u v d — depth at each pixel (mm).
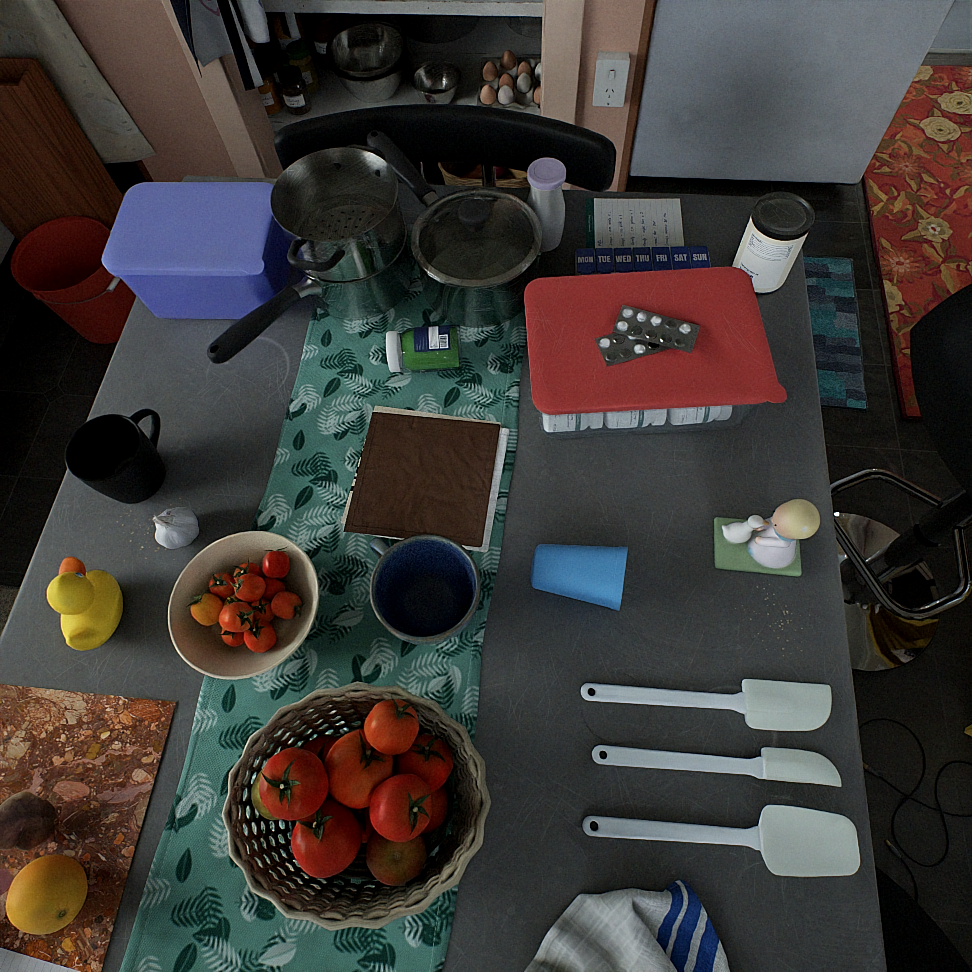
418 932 666
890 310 2052
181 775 736
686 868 680
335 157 918
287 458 894
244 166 1947
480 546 828
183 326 994
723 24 1818
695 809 701
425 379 936
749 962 645
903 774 1530
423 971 653
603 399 804
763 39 1842
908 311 2048
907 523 1777
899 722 1572
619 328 839
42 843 713
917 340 1068
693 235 1025
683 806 703
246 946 667
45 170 1870
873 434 1889
